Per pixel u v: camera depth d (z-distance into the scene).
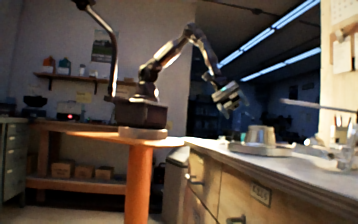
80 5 0.685
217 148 0.576
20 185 2.006
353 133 0.317
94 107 2.979
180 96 3.182
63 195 2.637
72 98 2.933
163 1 3.179
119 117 1.075
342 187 0.210
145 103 1.017
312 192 0.225
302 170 0.308
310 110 6.048
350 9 0.892
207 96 7.516
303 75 6.444
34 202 2.289
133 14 3.101
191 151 0.875
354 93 0.864
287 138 5.781
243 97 0.699
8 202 2.170
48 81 2.884
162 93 3.140
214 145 0.672
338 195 0.192
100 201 2.600
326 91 1.021
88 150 2.950
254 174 0.349
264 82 8.059
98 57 3.003
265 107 8.304
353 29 0.857
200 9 3.425
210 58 0.890
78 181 2.391
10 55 2.743
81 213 2.192
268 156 0.471
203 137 7.441
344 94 0.915
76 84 2.946
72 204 2.395
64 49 2.929
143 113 1.013
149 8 3.142
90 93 2.974
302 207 0.269
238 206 0.443
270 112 8.061
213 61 0.891
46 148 2.363
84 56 2.973
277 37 4.136
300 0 2.846
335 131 0.813
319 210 0.241
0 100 2.631
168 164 2.220
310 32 3.737
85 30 2.983
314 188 0.223
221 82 0.818
